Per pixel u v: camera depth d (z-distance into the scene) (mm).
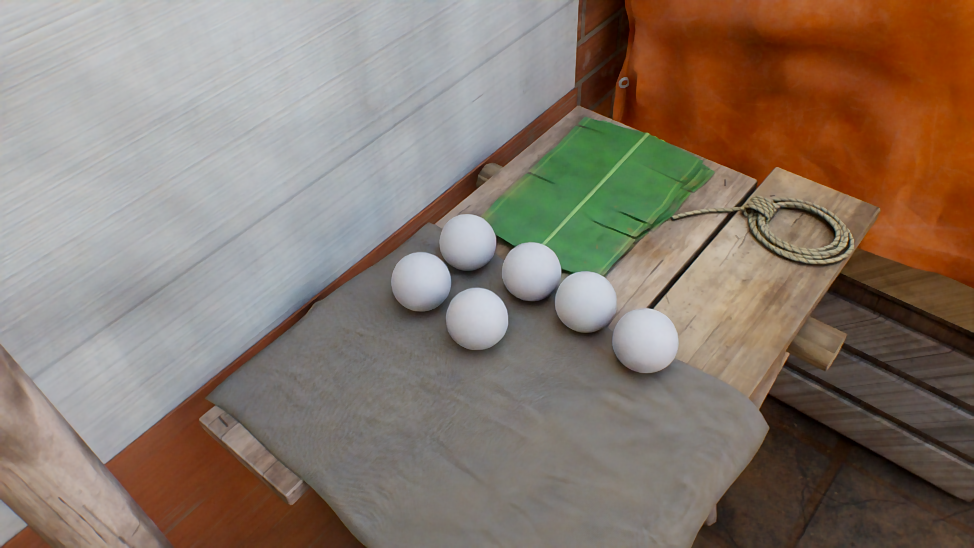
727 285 916
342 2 800
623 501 732
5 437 514
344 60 839
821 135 1108
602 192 1023
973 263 1065
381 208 1012
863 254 1277
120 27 628
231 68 729
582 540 709
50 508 580
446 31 953
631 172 1049
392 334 885
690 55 1155
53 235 665
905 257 1112
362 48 852
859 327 1376
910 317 1308
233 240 831
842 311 1379
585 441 780
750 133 1168
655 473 748
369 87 889
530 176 1053
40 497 567
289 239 900
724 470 760
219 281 842
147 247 747
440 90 997
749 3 1033
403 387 835
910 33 929
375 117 921
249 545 1128
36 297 679
